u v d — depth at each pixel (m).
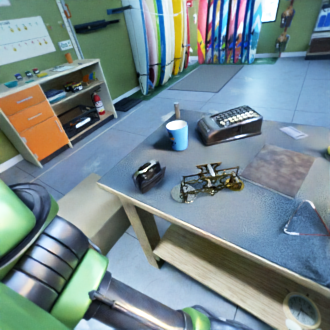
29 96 2.045
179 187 0.666
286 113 2.461
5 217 0.195
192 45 5.324
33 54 2.404
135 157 0.859
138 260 1.296
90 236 1.201
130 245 1.390
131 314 0.297
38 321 0.117
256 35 4.073
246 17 3.856
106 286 0.304
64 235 0.285
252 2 3.661
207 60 4.757
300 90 2.909
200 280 0.915
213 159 0.766
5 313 0.105
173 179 0.713
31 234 0.218
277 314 0.779
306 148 0.729
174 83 4.114
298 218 0.519
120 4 3.257
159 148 0.885
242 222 0.536
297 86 3.036
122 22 3.377
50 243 0.269
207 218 0.564
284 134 0.819
